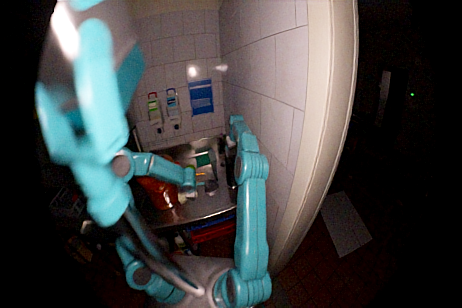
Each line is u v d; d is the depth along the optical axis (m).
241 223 0.288
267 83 0.473
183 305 0.225
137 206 0.683
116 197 0.095
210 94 1.177
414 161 1.146
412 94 1.175
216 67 1.125
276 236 0.536
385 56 1.767
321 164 0.303
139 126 0.990
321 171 0.318
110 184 0.095
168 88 1.015
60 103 0.051
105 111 0.071
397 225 0.621
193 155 1.264
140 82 0.897
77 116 0.071
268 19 0.384
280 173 0.467
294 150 0.377
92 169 0.074
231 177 0.871
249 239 0.255
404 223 0.555
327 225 1.177
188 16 0.893
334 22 0.181
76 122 0.075
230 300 0.190
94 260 0.556
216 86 1.178
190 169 0.489
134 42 0.121
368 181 1.506
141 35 0.785
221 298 0.224
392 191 1.076
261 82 0.515
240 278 0.211
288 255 0.588
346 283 0.523
